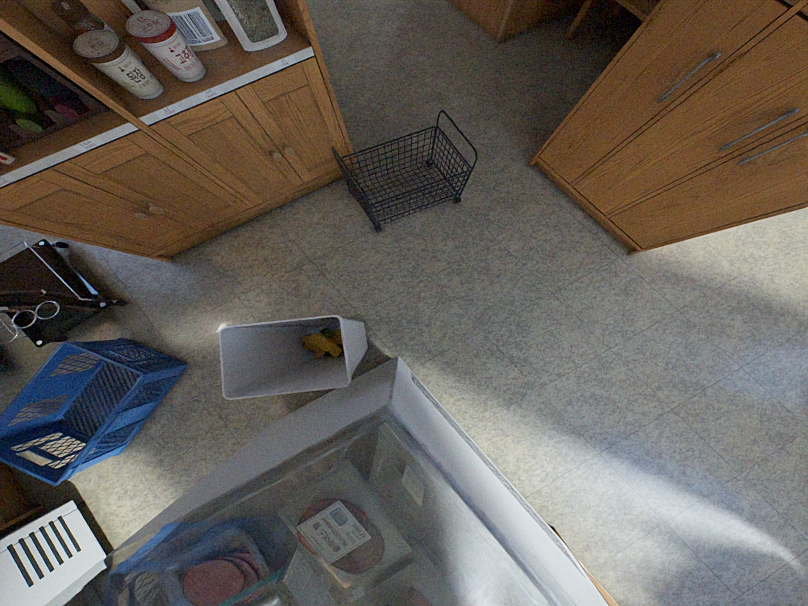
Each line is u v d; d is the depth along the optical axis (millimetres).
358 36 1204
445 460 406
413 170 1036
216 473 522
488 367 941
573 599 411
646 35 567
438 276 1001
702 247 1016
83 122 526
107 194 643
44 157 514
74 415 917
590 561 834
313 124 749
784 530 846
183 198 770
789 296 981
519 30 1189
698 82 556
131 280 1005
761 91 502
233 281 1002
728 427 902
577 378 933
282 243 1028
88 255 1024
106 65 457
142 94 521
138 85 503
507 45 1190
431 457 381
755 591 818
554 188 1064
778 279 992
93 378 942
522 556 365
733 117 553
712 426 902
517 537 414
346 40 1200
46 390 829
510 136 1107
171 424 913
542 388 927
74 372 946
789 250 1012
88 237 731
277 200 1014
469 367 941
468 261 1011
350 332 639
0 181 515
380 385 547
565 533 848
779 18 436
